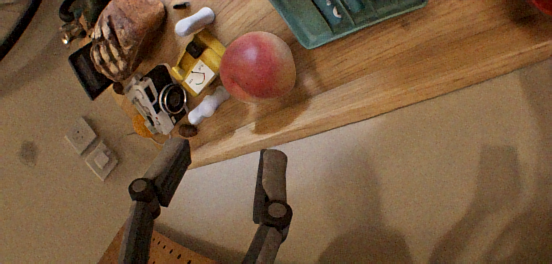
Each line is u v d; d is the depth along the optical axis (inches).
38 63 16.37
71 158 18.78
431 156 5.09
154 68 14.63
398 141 6.43
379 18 6.99
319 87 11.23
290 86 9.69
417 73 6.92
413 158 5.54
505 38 4.17
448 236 3.28
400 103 7.20
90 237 18.01
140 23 9.67
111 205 21.02
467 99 5.20
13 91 13.55
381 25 7.74
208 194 12.90
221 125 16.98
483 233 2.66
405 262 3.61
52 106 17.77
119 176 22.61
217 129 17.57
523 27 3.55
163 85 14.84
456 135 4.82
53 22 17.74
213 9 10.46
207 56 11.07
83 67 13.55
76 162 19.15
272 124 12.49
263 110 14.04
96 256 17.71
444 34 6.52
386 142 6.80
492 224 2.60
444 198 3.99
